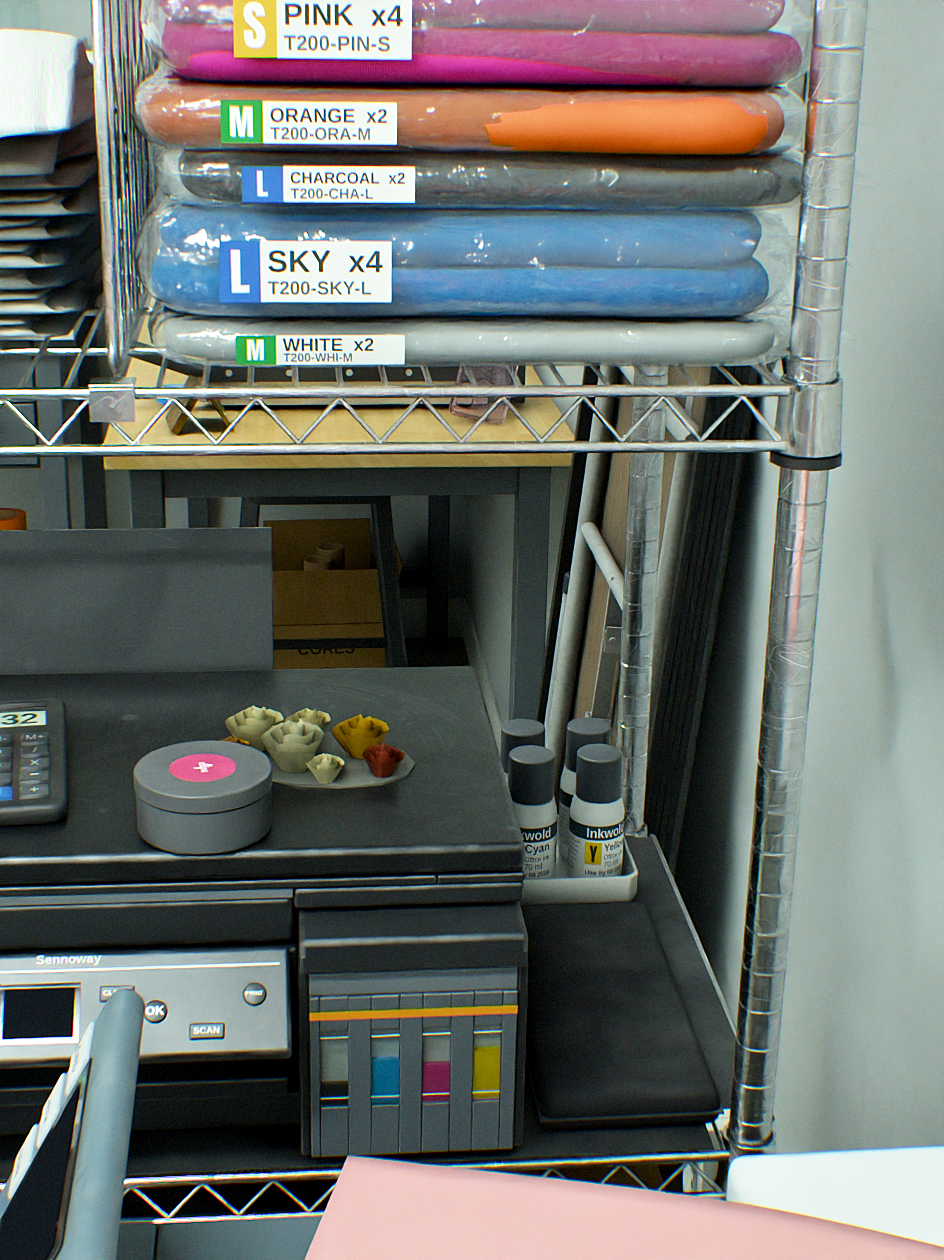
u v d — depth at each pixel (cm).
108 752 116.6
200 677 128.7
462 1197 72.8
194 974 104.3
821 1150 151.5
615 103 92.9
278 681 128.3
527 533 265.1
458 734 120.3
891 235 130.6
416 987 105.5
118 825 107.1
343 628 394.0
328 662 396.1
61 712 117.6
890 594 132.3
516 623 269.6
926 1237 79.1
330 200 93.1
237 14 89.5
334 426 262.6
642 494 141.3
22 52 100.7
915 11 124.8
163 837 103.7
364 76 92.0
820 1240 71.3
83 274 109.6
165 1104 110.0
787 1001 161.3
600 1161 110.2
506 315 97.4
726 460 168.2
